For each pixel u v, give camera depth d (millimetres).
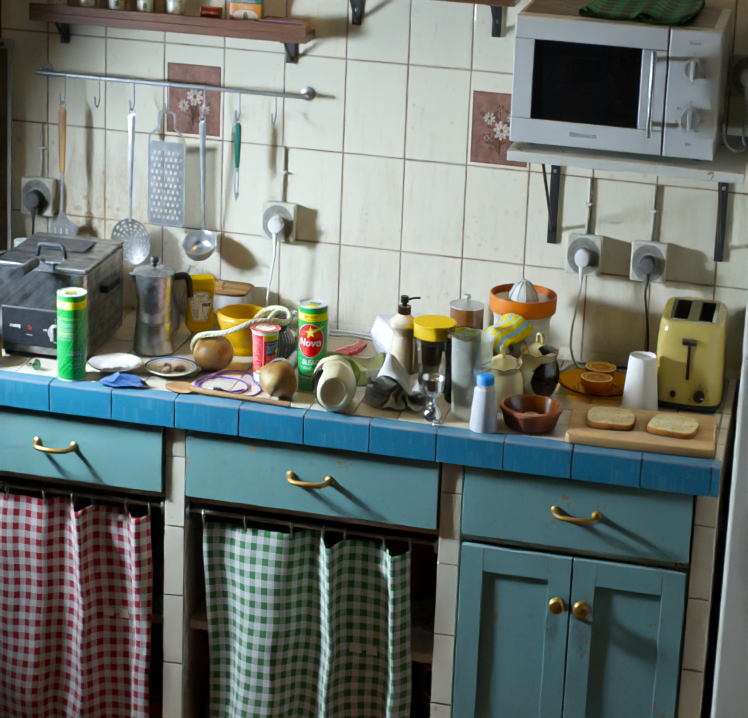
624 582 4598
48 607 4964
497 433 4604
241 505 4783
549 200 4912
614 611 4628
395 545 5016
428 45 5001
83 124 5242
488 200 5061
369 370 4942
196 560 4933
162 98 5180
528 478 4588
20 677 5004
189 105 5169
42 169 5288
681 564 4585
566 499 4581
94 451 4804
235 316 5072
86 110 5232
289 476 4690
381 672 4841
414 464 4639
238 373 4897
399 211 5117
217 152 5183
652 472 4507
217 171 5195
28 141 5287
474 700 4746
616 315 5061
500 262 5094
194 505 4874
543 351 4800
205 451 4743
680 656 4632
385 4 5000
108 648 4990
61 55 5211
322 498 4707
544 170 4787
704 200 4946
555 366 4810
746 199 4923
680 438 4560
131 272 4961
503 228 5070
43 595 4951
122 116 5215
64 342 4763
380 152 5091
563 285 5072
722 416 4783
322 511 4715
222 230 5230
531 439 4580
